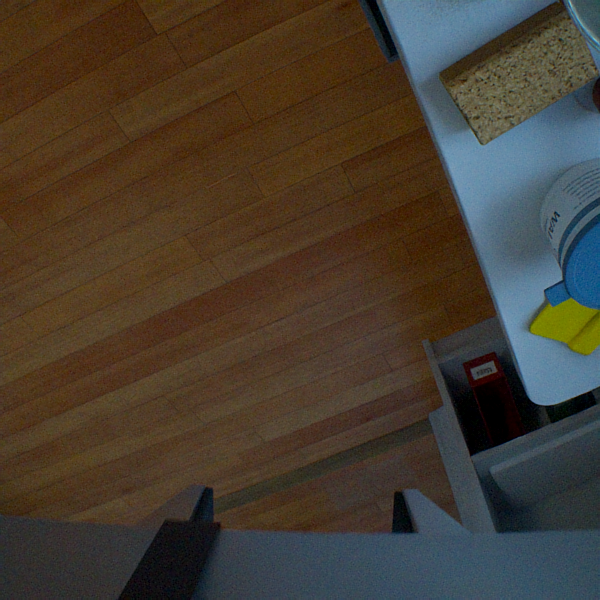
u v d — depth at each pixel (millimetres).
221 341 1821
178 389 1917
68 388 1856
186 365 1861
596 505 1742
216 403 1976
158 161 1454
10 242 1527
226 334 1808
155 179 1481
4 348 1730
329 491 2350
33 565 97
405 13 527
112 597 90
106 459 2077
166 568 93
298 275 1713
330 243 1663
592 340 790
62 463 2063
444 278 1787
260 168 1502
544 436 1636
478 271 1788
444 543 108
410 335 1906
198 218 1563
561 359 833
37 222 1504
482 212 668
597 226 592
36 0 1189
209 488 179
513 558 102
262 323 1800
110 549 103
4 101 1308
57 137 1380
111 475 2132
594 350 831
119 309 1702
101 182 1465
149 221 1549
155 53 1297
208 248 1622
